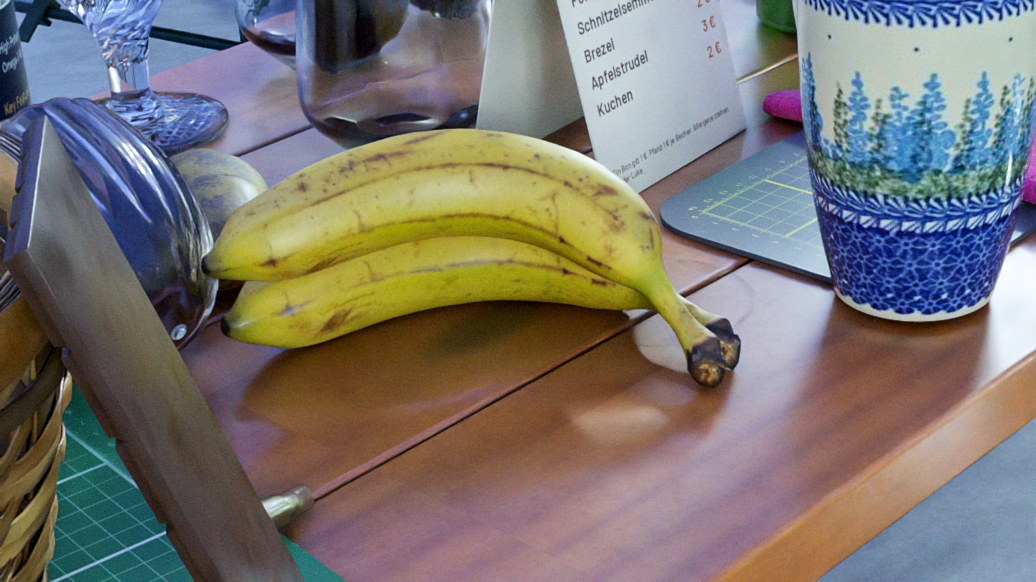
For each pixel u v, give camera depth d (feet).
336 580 1.831
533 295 2.330
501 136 2.232
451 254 2.291
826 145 2.171
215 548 1.529
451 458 2.040
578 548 1.874
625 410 2.110
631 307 2.272
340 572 1.861
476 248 2.297
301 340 2.252
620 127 2.612
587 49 2.558
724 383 2.152
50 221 1.433
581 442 2.054
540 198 2.192
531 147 2.224
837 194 2.190
